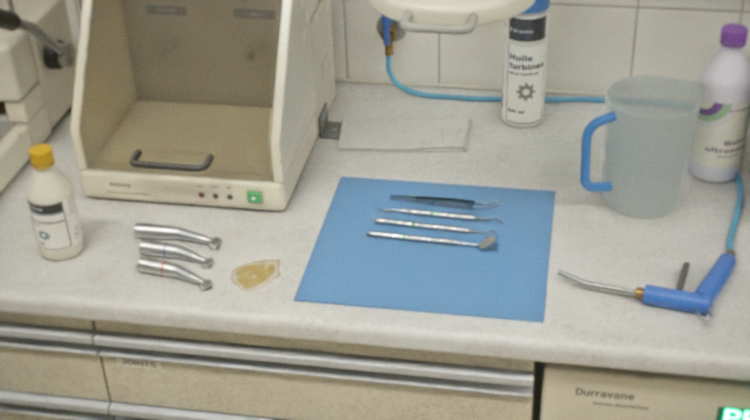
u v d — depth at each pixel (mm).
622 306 1344
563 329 1312
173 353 1440
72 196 1429
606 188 1490
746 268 1398
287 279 1408
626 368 1291
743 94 1486
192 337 1412
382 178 1600
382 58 1819
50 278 1425
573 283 1384
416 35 1786
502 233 1472
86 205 1565
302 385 1423
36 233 1442
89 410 1502
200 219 1527
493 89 1809
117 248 1476
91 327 1433
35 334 1442
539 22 1615
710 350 1273
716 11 1679
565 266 1413
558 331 1309
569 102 1770
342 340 1343
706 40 1706
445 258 1430
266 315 1352
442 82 1823
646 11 1698
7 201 1579
